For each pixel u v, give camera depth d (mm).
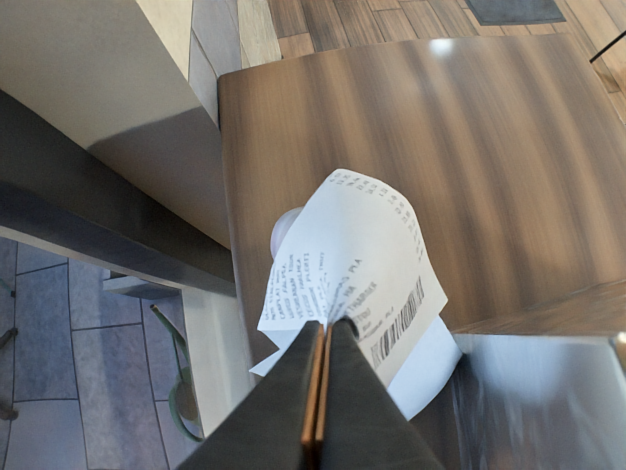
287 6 1555
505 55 214
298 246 121
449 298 178
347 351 74
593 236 175
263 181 206
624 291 95
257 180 207
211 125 216
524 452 82
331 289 98
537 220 182
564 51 211
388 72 218
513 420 90
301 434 52
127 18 120
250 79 228
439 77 213
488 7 1439
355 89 216
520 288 174
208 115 205
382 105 211
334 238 108
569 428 60
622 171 183
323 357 84
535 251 178
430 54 219
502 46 217
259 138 214
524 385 82
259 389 62
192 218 366
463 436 146
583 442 56
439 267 183
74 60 131
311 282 115
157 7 135
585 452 56
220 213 368
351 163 203
